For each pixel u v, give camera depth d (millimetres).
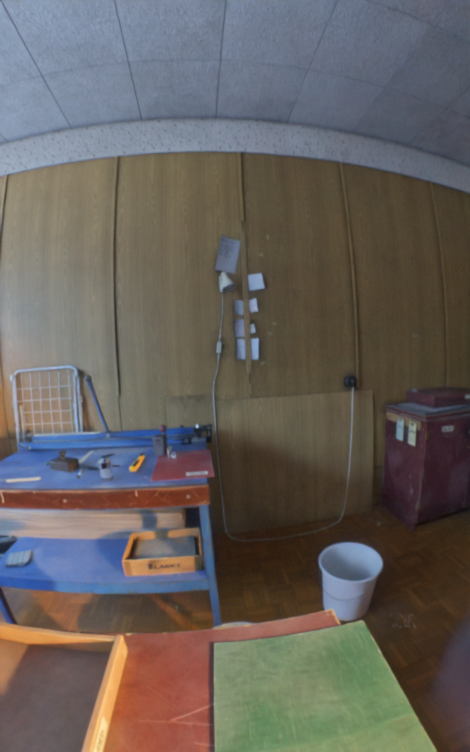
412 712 203
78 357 1675
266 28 941
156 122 1573
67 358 1664
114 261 1653
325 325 1882
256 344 1816
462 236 1990
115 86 1221
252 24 917
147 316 1716
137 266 1678
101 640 300
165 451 1221
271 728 212
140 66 1113
